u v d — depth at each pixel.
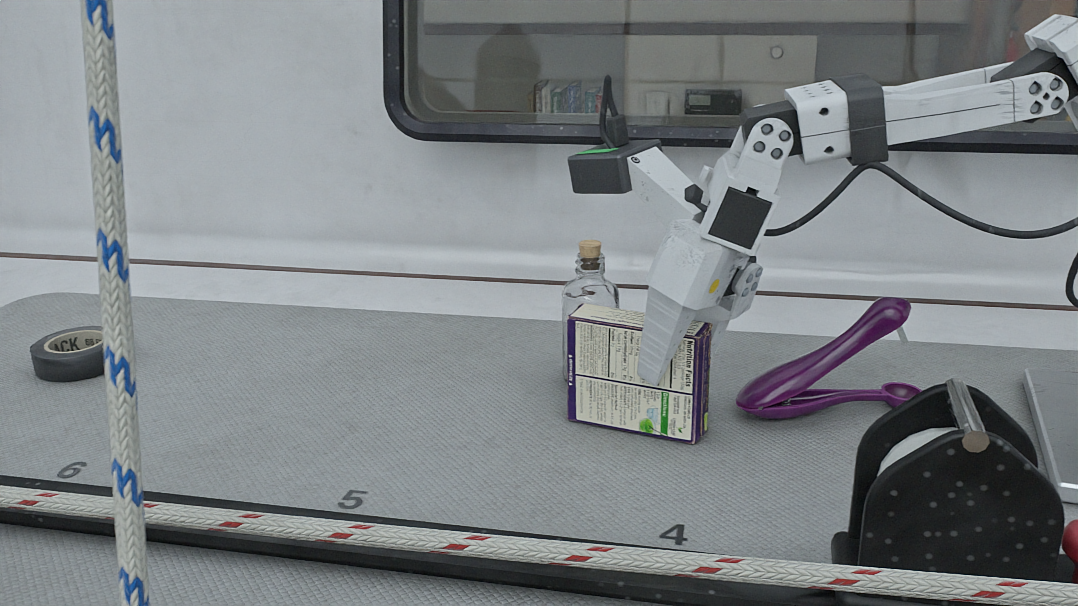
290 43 0.915
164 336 0.777
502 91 4.393
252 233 0.958
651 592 0.448
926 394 0.422
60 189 0.999
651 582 0.451
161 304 0.845
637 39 3.645
